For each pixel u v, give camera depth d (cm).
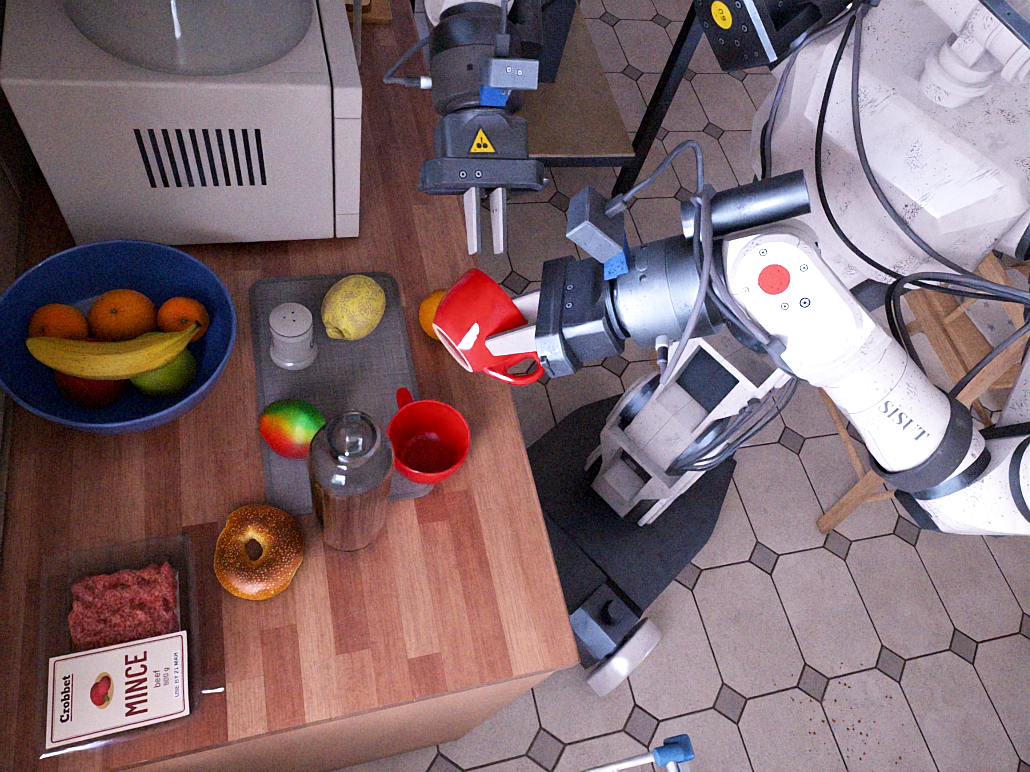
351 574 85.0
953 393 67.1
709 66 299.5
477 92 68.5
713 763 170.3
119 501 83.9
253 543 84.5
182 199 93.4
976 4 61.3
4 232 91.6
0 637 75.4
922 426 57.1
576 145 227.4
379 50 129.1
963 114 68.8
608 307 63.0
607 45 293.2
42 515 81.7
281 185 95.0
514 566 89.1
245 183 93.4
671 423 127.5
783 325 56.0
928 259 73.5
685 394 128.7
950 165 68.1
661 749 78.5
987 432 63.0
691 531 178.6
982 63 65.7
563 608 87.8
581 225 56.3
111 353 79.2
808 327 55.4
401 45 130.8
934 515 60.6
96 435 87.0
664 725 172.2
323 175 95.1
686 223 60.0
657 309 60.4
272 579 80.3
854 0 71.5
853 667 188.1
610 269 61.0
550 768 163.1
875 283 82.7
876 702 184.8
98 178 87.9
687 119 280.7
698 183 58.0
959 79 66.4
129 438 87.6
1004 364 156.3
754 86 298.8
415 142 120.1
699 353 121.0
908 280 68.6
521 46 73.3
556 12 217.4
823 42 72.0
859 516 210.1
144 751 73.0
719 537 198.3
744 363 115.4
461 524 90.4
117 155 85.7
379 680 80.1
